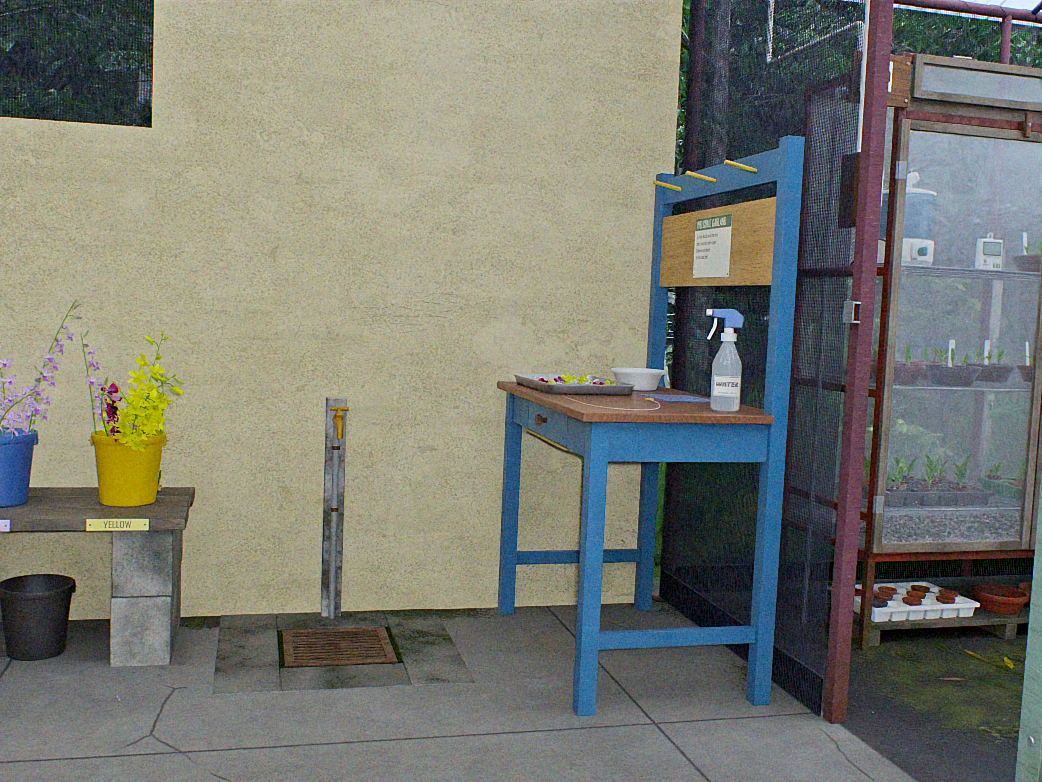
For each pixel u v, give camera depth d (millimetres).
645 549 3392
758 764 2269
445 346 3257
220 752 2216
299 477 3181
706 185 2988
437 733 2365
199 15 2999
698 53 3420
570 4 3262
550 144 3285
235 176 3061
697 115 3340
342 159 3132
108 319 3009
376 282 3188
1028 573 3973
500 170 3253
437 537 3303
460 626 3155
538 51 3250
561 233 3318
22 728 2288
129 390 2897
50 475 3006
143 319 3032
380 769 2170
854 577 2494
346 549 3235
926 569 3859
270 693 2558
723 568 3083
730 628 2593
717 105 3189
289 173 3098
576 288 3346
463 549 3327
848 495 2471
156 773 2106
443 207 3219
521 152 3264
